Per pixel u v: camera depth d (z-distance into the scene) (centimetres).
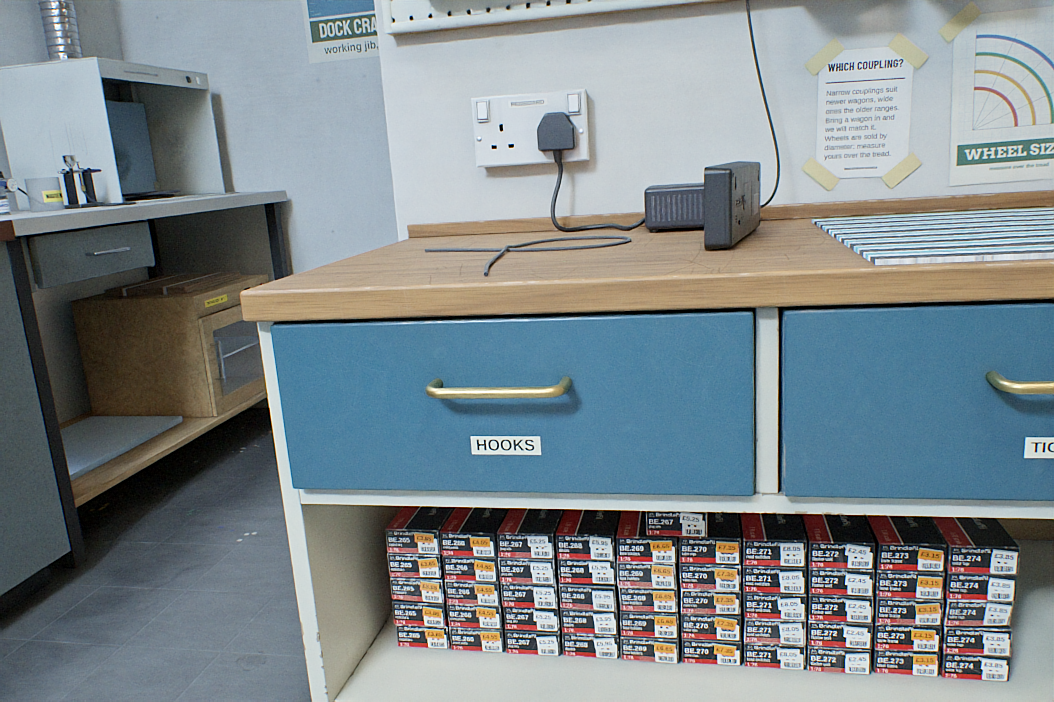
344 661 86.2
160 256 323.4
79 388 288.2
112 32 307.8
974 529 79.7
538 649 88.4
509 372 68.5
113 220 216.7
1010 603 77.5
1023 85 95.1
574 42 103.7
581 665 86.4
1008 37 94.3
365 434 72.5
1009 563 76.3
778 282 62.2
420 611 90.0
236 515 231.6
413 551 88.7
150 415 275.9
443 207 112.0
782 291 62.3
